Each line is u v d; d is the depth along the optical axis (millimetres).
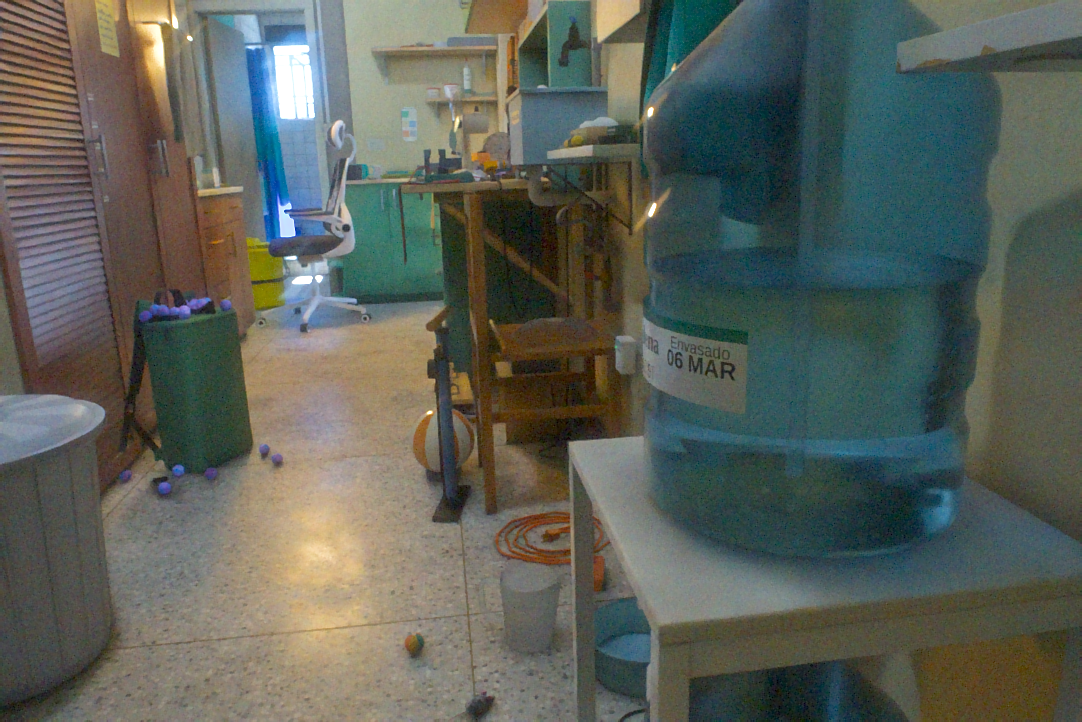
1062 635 627
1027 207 639
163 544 1986
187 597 1732
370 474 2406
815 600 523
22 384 1928
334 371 3649
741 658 518
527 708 1346
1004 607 539
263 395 3293
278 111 7695
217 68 5500
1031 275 639
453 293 3308
